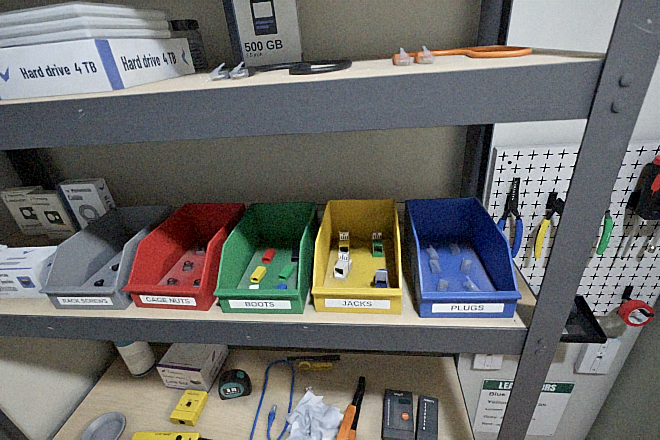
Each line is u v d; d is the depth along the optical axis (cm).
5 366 67.6
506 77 24.3
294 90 26.3
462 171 60.9
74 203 56.3
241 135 28.6
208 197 73.2
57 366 78.6
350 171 66.6
